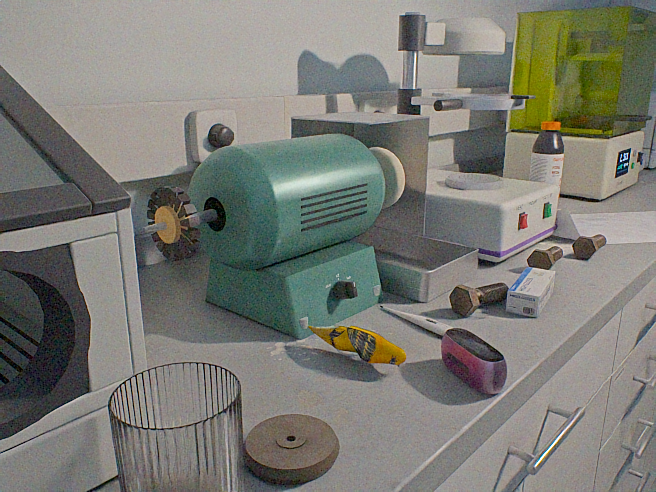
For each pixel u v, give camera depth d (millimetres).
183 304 782
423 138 895
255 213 624
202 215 640
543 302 764
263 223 629
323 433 482
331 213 698
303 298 684
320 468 446
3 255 345
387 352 593
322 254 747
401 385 582
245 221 631
